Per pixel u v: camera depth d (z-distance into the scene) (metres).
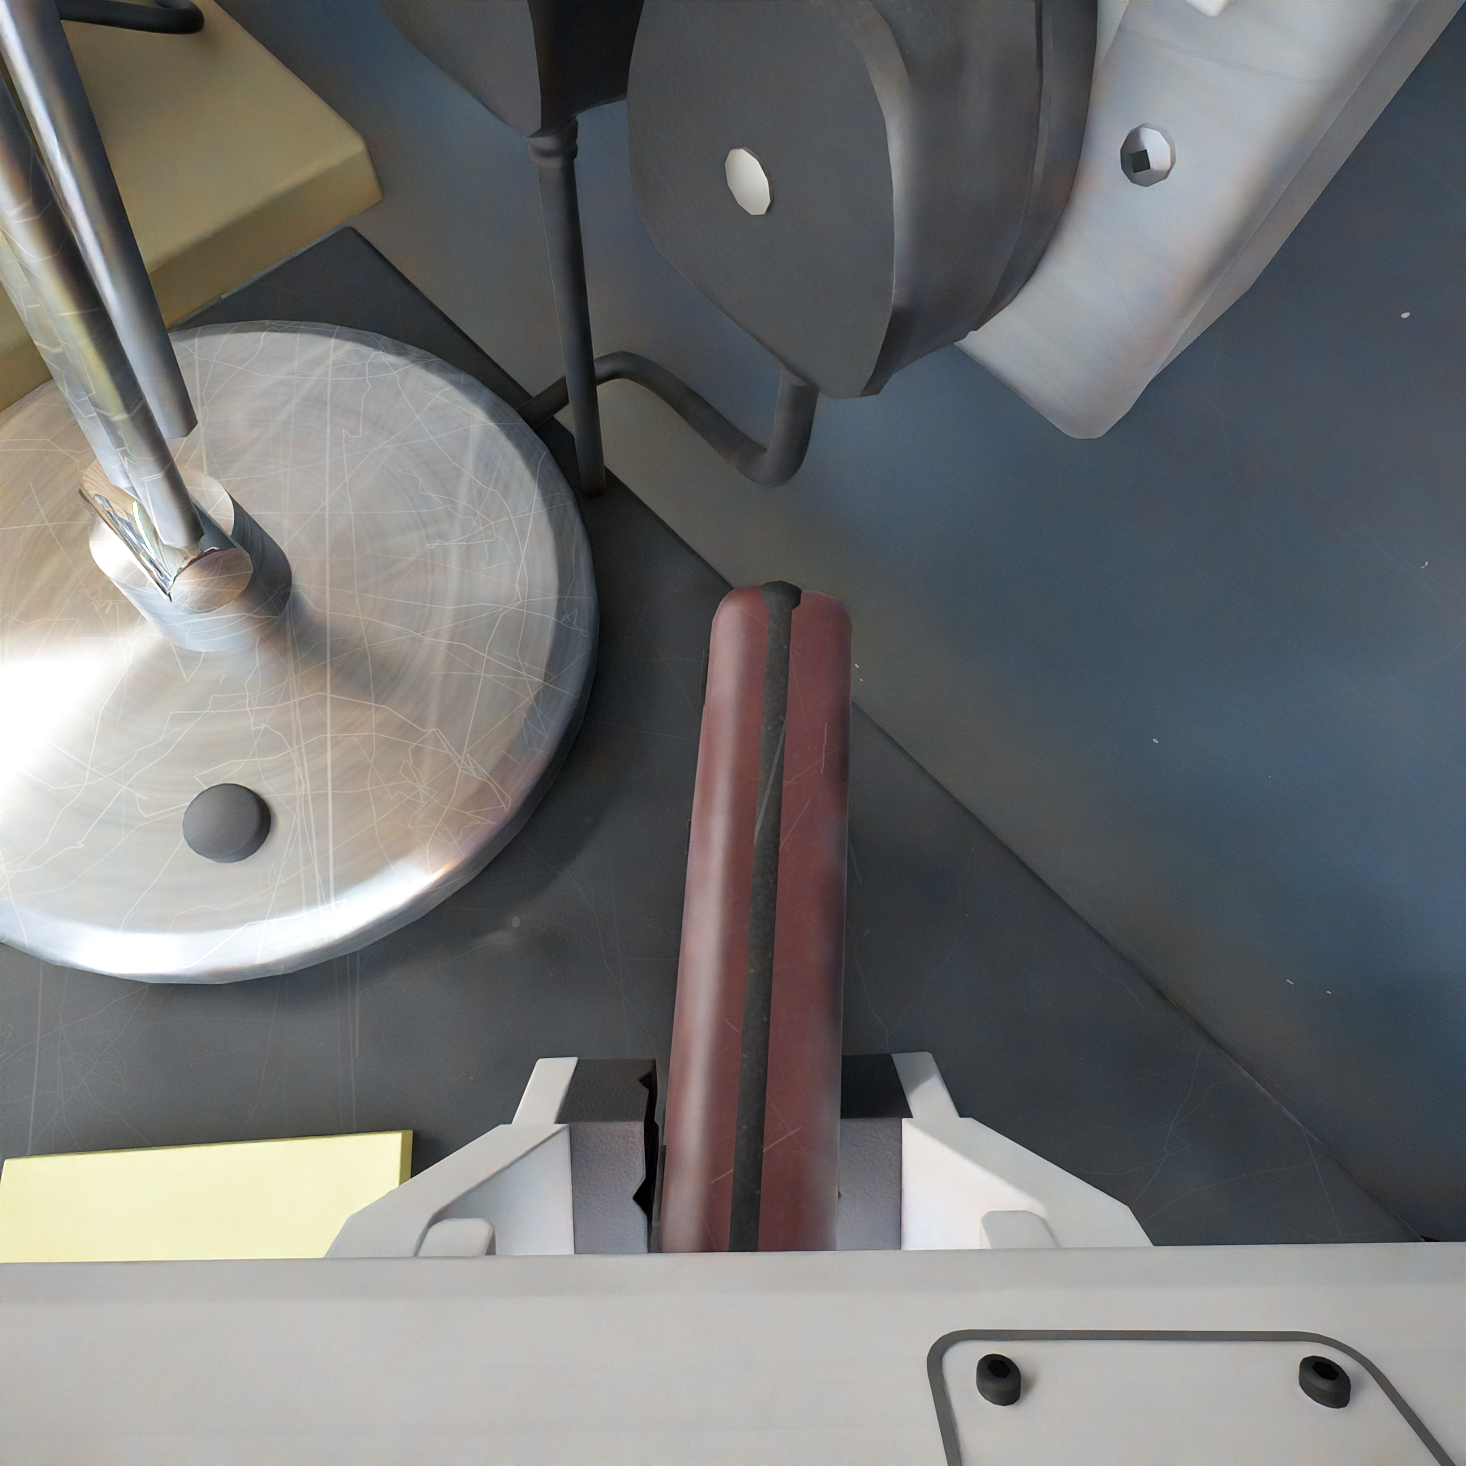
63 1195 0.181
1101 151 0.104
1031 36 0.090
